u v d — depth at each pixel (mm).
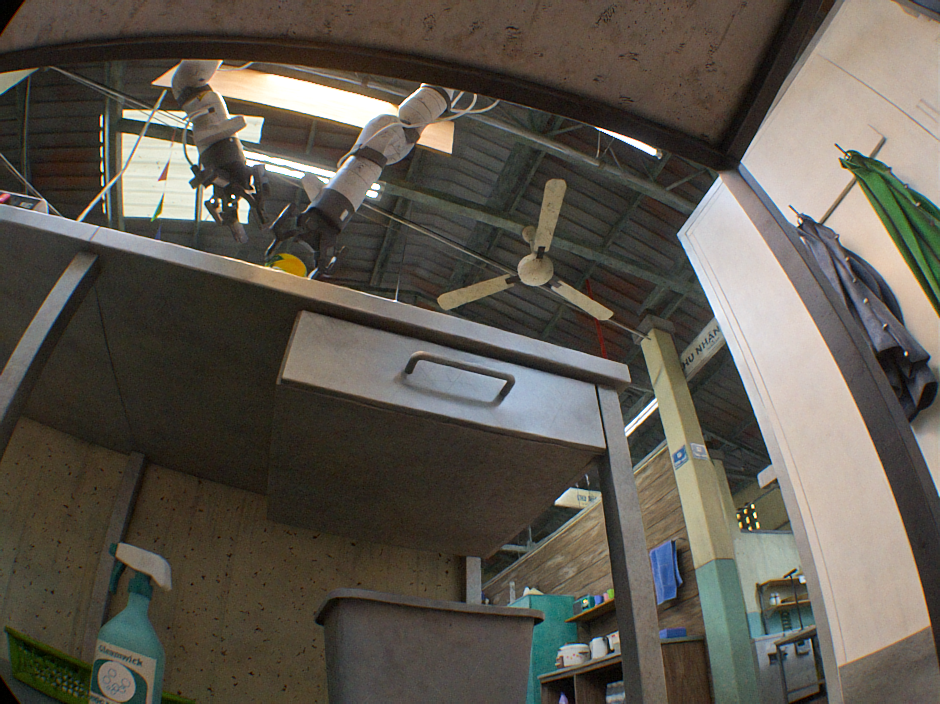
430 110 925
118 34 398
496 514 904
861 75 1302
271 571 1030
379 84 2185
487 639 599
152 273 638
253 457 1012
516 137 3297
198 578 938
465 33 468
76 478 920
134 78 3554
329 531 967
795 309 1568
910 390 1010
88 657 662
